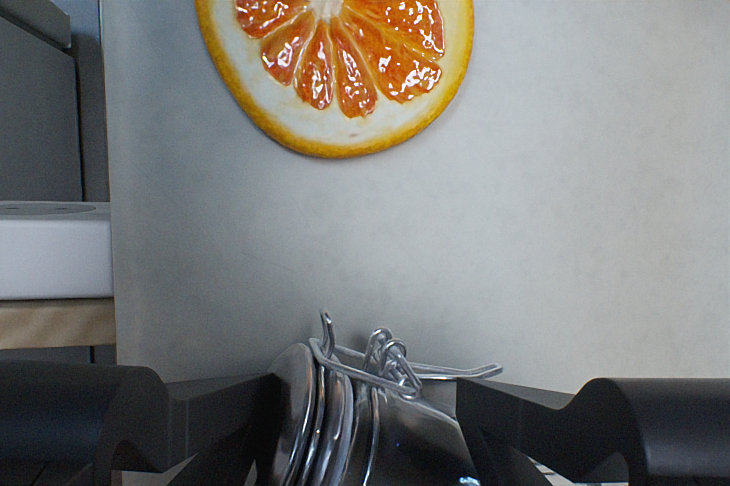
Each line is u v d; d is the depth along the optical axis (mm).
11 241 214
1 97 617
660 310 179
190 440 85
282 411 114
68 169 866
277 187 141
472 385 122
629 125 163
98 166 981
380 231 150
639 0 156
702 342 186
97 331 220
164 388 75
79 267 222
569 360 173
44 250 217
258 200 140
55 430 60
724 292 184
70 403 62
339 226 147
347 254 149
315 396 118
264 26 129
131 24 126
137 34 126
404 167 148
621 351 178
